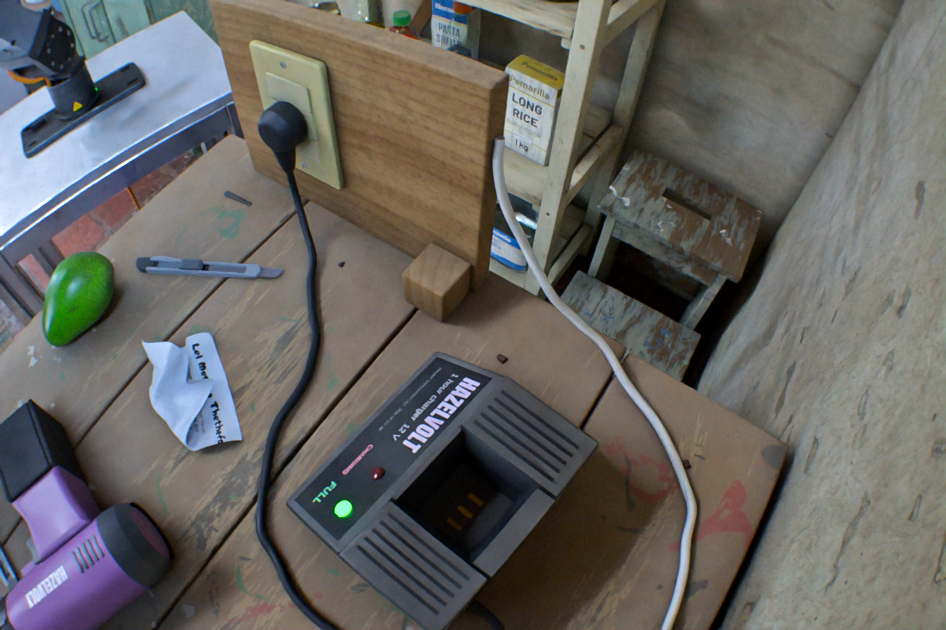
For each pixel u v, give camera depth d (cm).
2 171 52.0
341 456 33.4
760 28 87.5
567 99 84.4
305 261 45.4
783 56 88.9
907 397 26.1
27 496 28.4
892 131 51.8
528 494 30.3
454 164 34.6
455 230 39.8
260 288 43.8
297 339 41.7
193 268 43.4
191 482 35.4
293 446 37.4
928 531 17.8
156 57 63.4
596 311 123.4
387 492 30.1
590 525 35.9
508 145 112.6
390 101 33.3
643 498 37.0
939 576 15.3
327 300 43.6
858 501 25.8
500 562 28.1
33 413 31.5
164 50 64.3
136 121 56.1
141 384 38.7
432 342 42.2
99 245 153.5
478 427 31.9
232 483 35.7
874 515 23.3
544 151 107.5
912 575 17.1
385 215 43.5
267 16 32.8
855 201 58.2
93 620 26.3
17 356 38.8
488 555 28.2
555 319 43.9
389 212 42.9
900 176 43.6
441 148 34.1
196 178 49.9
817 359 47.1
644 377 41.8
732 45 93.8
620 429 39.5
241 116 44.5
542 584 33.8
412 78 30.8
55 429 33.8
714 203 112.1
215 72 60.9
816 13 78.2
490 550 28.4
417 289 41.3
